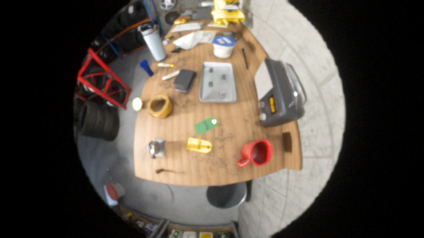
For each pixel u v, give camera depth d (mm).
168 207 854
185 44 513
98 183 763
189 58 479
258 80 352
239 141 333
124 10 657
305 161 196
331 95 106
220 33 594
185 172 297
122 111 1353
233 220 772
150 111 324
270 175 406
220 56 469
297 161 222
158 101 381
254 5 297
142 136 339
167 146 328
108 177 892
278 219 194
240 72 440
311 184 132
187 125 355
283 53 277
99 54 1370
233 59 474
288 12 134
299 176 203
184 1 1242
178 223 744
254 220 403
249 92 400
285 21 179
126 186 900
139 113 373
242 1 387
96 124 718
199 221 780
